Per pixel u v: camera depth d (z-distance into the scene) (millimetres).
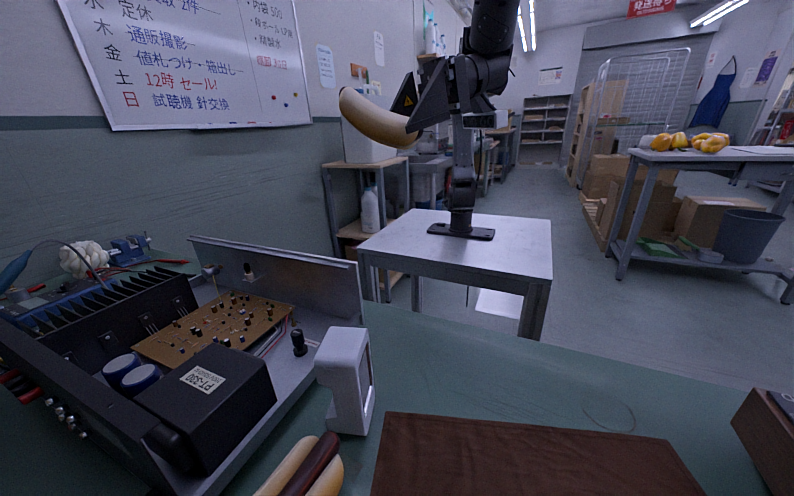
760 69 4627
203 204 1097
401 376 400
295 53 1389
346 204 1975
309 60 1491
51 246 754
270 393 335
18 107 677
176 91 957
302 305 541
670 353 1357
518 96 6291
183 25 950
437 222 908
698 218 2059
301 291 525
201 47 1008
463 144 724
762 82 4545
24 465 315
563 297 1821
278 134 1374
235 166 1195
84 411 251
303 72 1445
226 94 1110
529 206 3721
